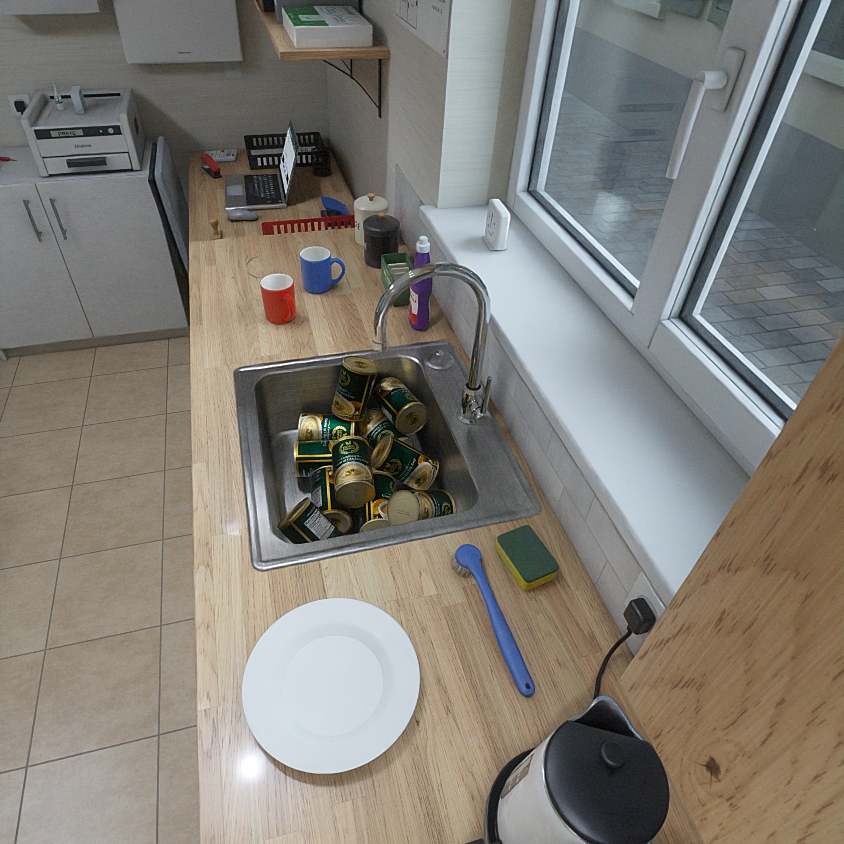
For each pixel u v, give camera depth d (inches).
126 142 89.96
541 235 52.40
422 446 55.31
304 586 36.88
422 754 30.20
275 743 29.42
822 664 6.50
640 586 31.91
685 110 29.61
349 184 100.37
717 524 30.78
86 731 63.09
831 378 5.88
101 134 88.20
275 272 64.06
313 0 70.86
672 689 9.38
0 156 95.91
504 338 42.38
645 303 38.44
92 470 89.51
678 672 9.16
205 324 56.58
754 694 7.60
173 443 94.29
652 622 30.78
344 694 31.98
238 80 102.05
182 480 88.89
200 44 94.31
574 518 39.05
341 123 98.81
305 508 43.08
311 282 60.28
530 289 47.00
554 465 40.72
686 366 35.59
